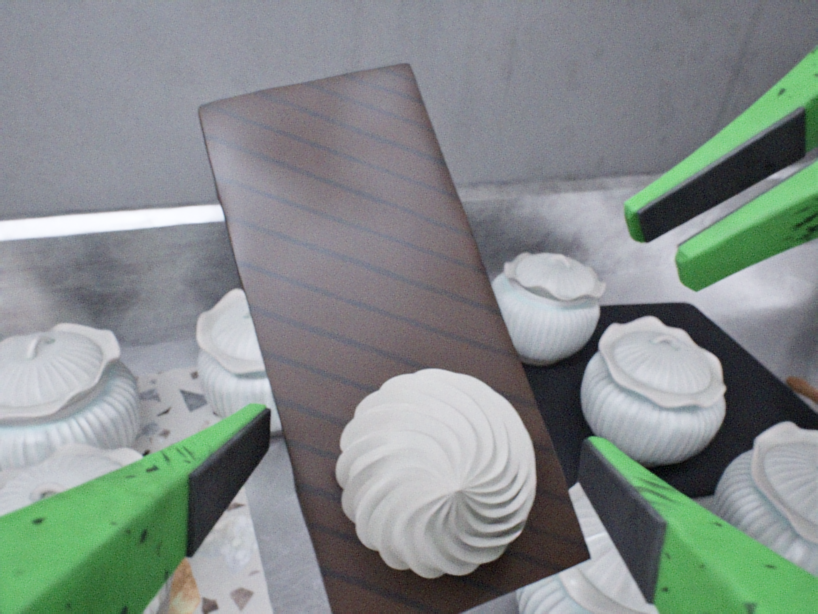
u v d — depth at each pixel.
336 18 0.569
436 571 0.096
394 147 0.128
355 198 0.123
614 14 0.693
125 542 0.059
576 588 0.336
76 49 0.495
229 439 0.090
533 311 0.628
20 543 0.052
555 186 0.778
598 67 0.726
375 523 0.093
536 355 0.653
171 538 0.071
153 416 0.557
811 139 0.112
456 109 0.678
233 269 0.644
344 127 0.127
